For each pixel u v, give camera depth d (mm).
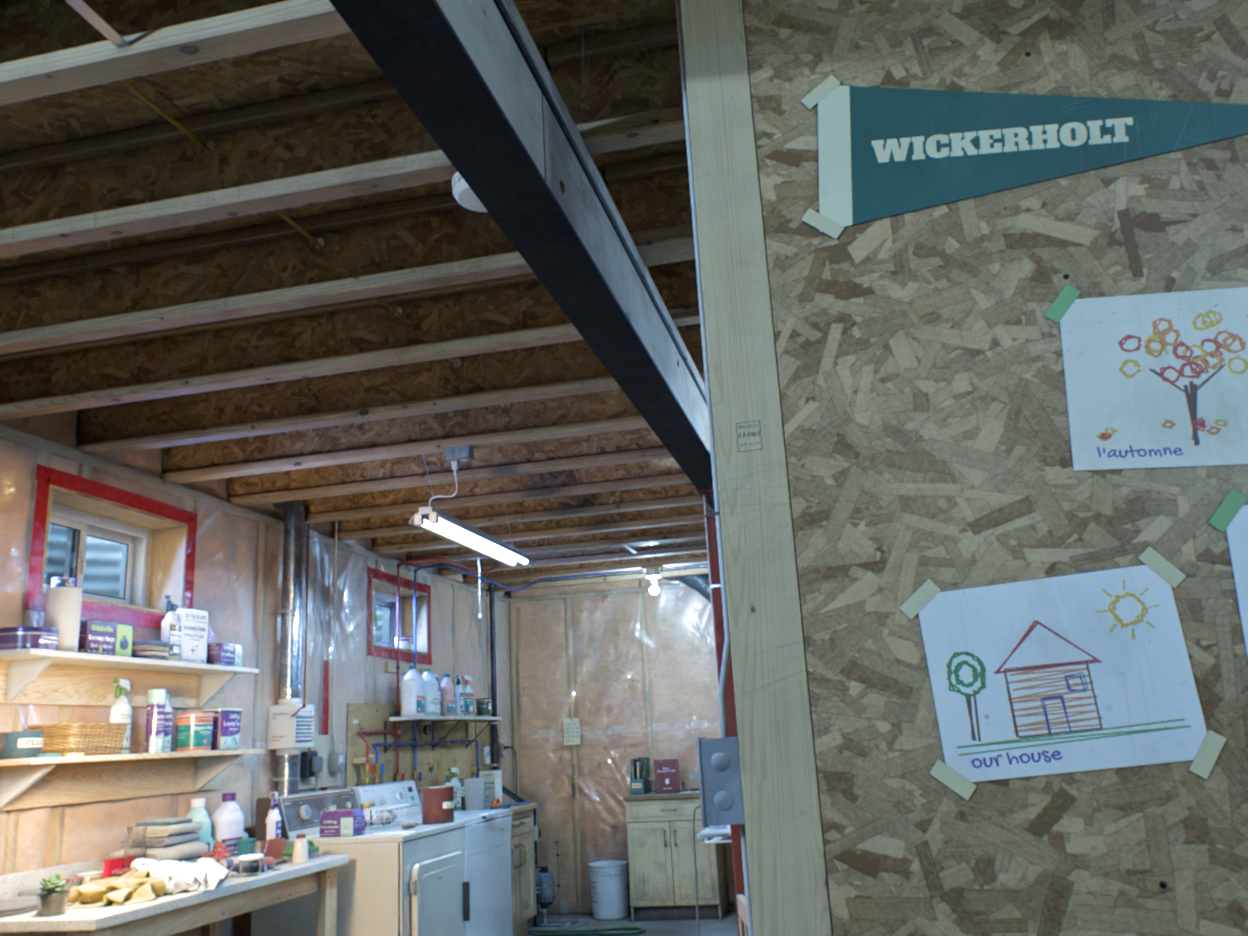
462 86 1501
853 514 1274
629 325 2405
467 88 1506
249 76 2198
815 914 1177
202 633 4356
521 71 1721
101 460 4030
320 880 4229
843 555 1264
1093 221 1293
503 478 5149
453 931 4690
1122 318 1256
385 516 5782
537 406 4131
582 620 8342
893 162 1369
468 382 3678
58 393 3460
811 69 1430
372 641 6077
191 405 3914
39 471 3707
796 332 1345
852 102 1402
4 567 3520
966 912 1143
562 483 5073
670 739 7967
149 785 4062
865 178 1372
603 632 8279
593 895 7566
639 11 2070
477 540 4591
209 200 2251
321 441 4311
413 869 4423
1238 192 1262
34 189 2405
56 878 3055
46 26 1844
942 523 1247
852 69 1416
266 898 3871
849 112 1400
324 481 4815
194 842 3930
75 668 3750
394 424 4254
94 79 1813
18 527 3604
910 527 1255
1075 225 1297
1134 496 1206
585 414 4077
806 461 1302
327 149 2247
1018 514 1230
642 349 2558
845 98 1406
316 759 5147
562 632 8370
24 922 2976
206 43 1738
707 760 1246
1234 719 1130
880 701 1215
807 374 1329
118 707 3810
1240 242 1248
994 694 1188
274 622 5108
